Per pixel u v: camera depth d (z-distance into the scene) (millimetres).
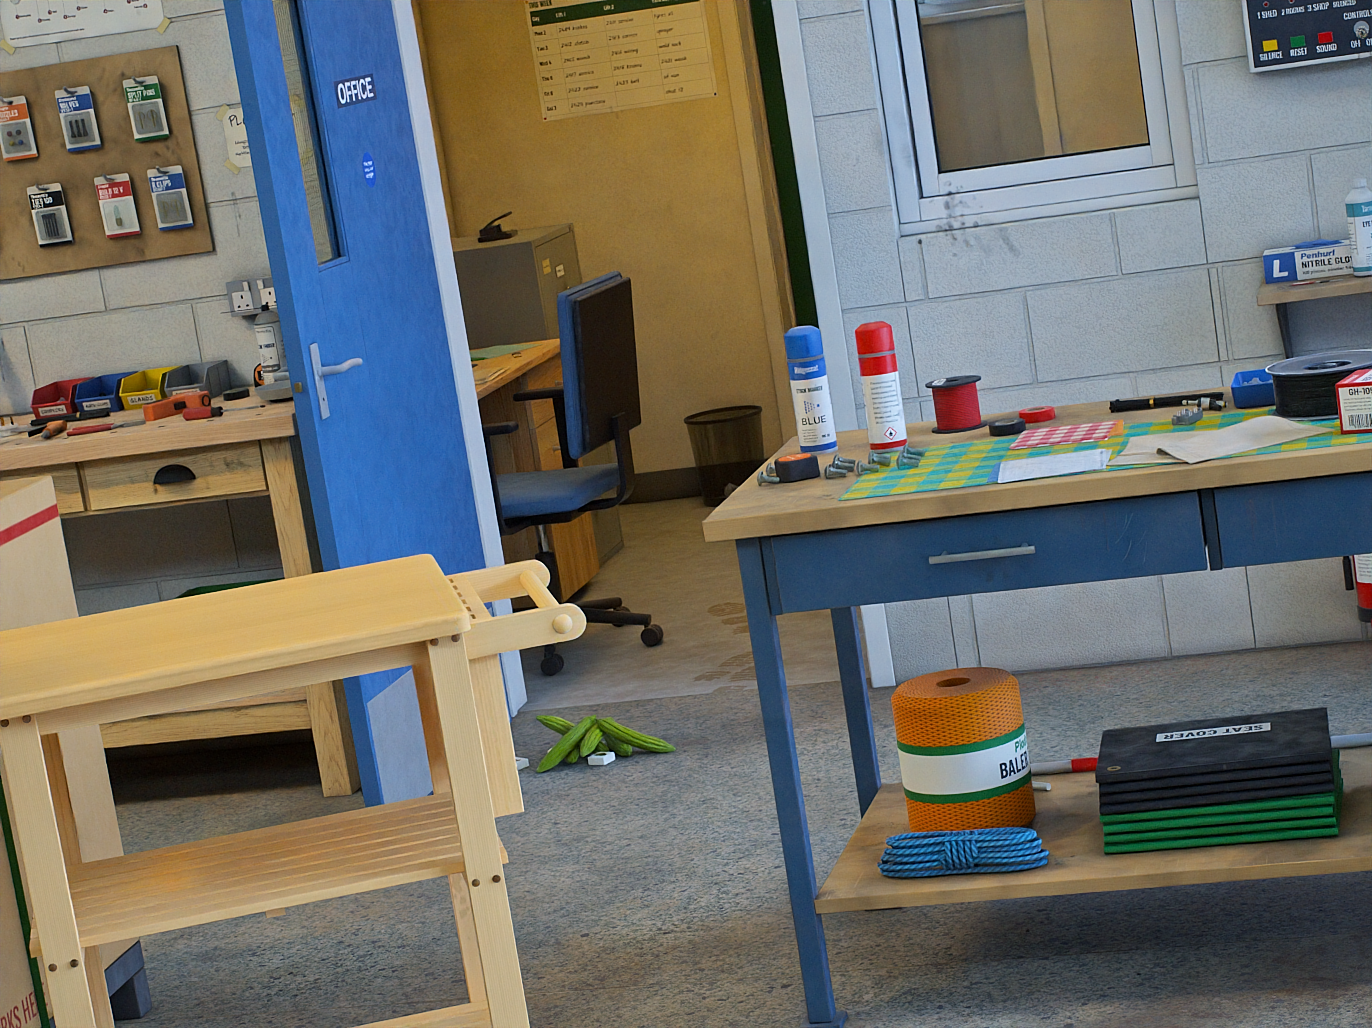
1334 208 7105
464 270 9352
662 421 10590
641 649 8390
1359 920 5391
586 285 8219
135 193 7726
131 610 5148
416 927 6204
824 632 8250
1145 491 4921
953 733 5352
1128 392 7293
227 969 6123
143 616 5077
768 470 5395
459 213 10601
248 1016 5813
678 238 10450
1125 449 5104
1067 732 6893
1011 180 7333
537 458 8941
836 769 6886
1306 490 4894
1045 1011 5189
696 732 7406
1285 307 7124
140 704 4691
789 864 5220
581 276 9761
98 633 4992
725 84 10311
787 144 12317
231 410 7254
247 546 7860
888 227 7340
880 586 5077
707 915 5989
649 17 10321
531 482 8425
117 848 5889
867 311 7392
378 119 7300
